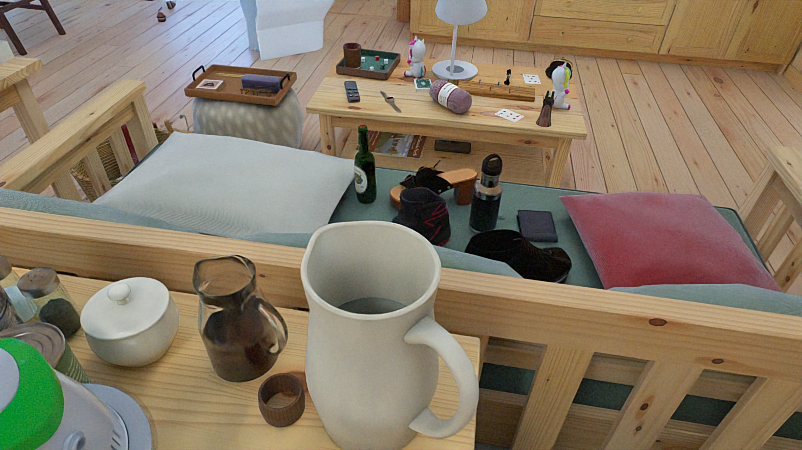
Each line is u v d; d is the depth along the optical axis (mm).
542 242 1304
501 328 661
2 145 2423
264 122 2133
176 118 2665
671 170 2399
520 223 1329
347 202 1413
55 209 829
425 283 426
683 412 947
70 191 1360
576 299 623
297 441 498
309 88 2977
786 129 2736
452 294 637
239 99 2119
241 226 1213
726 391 806
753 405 687
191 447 491
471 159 2149
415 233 423
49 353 439
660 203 1276
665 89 3087
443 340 366
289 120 2223
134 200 1260
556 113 1882
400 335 377
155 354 540
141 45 3418
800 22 3075
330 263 434
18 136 2489
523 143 1876
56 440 315
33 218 715
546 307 623
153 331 525
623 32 3286
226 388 540
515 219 1373
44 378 318
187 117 2676
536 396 756
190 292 741
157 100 2815
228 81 2260
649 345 634
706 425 901
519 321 647
